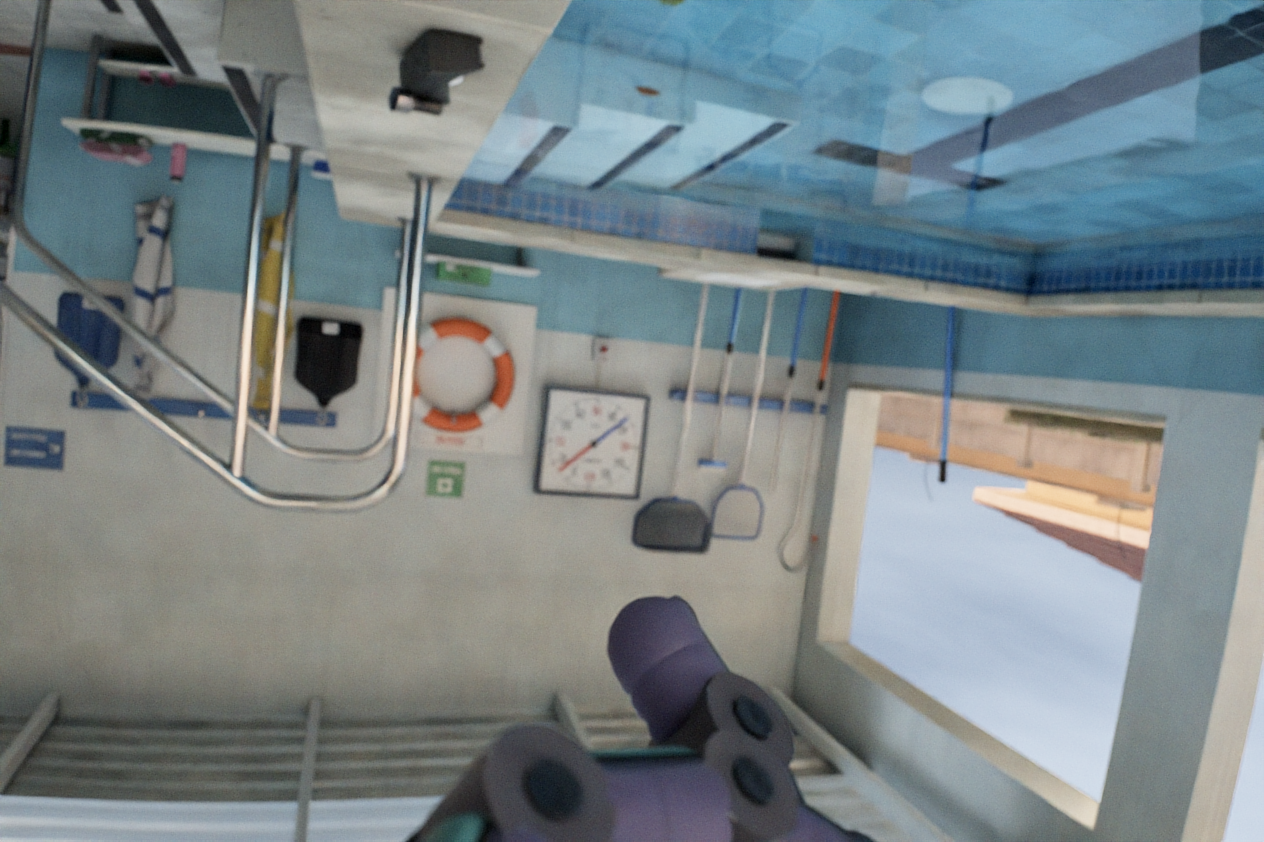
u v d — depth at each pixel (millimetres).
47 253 2573
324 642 4789
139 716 4567
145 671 4559
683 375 5181
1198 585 2943
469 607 4980
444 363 4790
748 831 77
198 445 1988
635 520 5106
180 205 4390
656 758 78
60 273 2587
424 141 1701
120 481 4441
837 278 3269
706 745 82
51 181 4211
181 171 4242
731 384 5267
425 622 4923
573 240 3000
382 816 3860
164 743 4296
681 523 4942
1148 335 3245
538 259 4888
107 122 3943
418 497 4844
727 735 84
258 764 4209
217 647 4645
